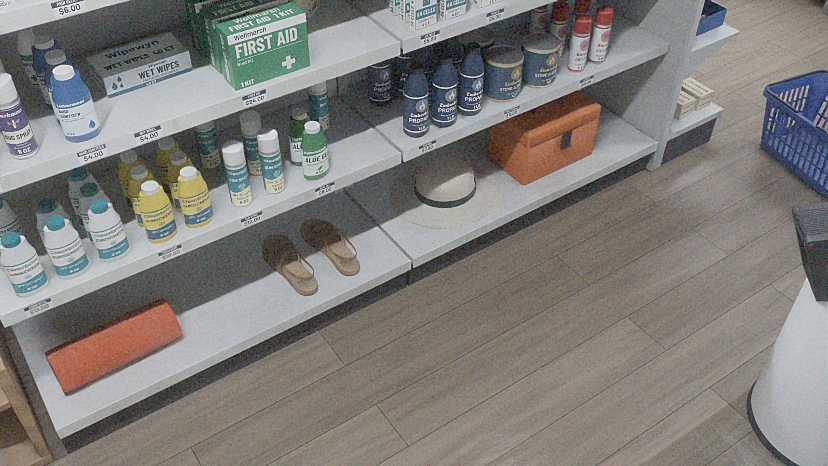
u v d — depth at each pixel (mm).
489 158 2639
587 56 2447
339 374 2159
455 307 2338
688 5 2405
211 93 1707
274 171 1914
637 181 2768
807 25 3583
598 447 1999
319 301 2176
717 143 2932
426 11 1892
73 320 2121
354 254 2310
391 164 2090
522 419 2058
